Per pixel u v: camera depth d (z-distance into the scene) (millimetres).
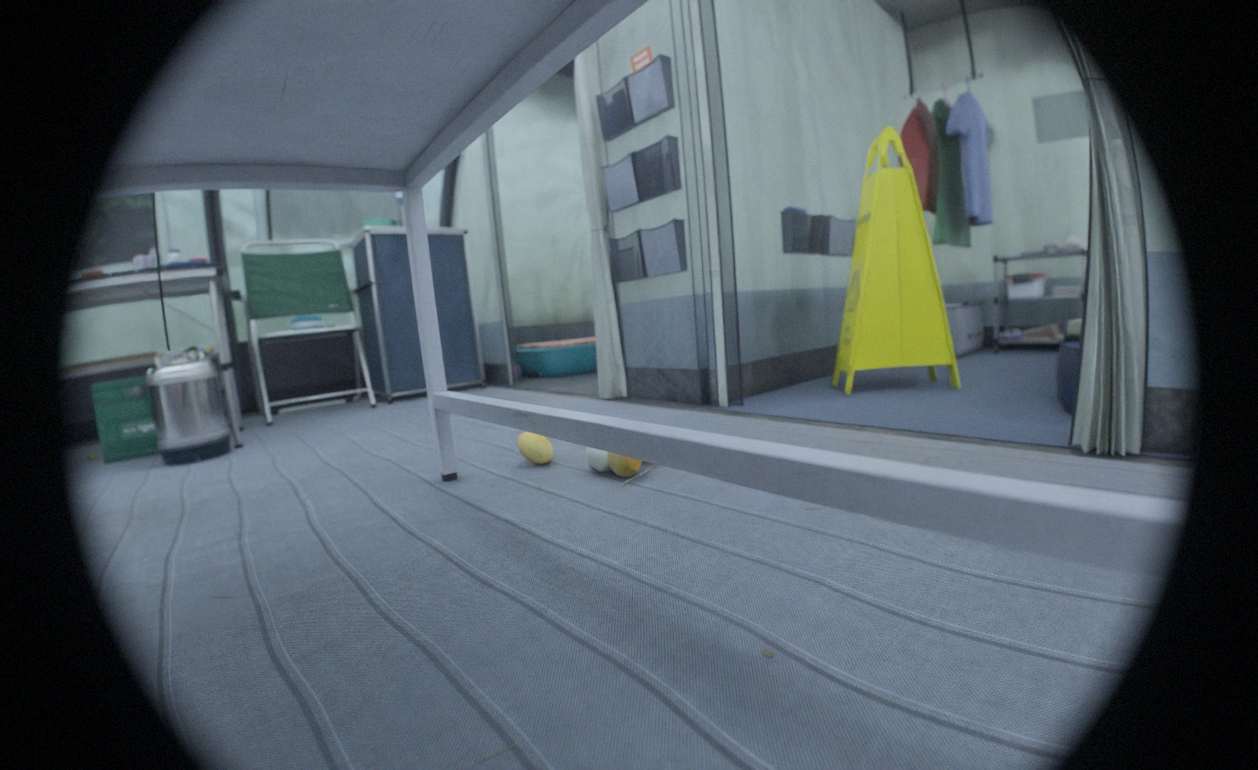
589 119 2028
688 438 512
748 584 619
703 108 1621
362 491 1143
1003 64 2509
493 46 612
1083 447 929
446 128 854
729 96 1789
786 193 2051
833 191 2300
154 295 1990
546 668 493
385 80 658
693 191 1765
